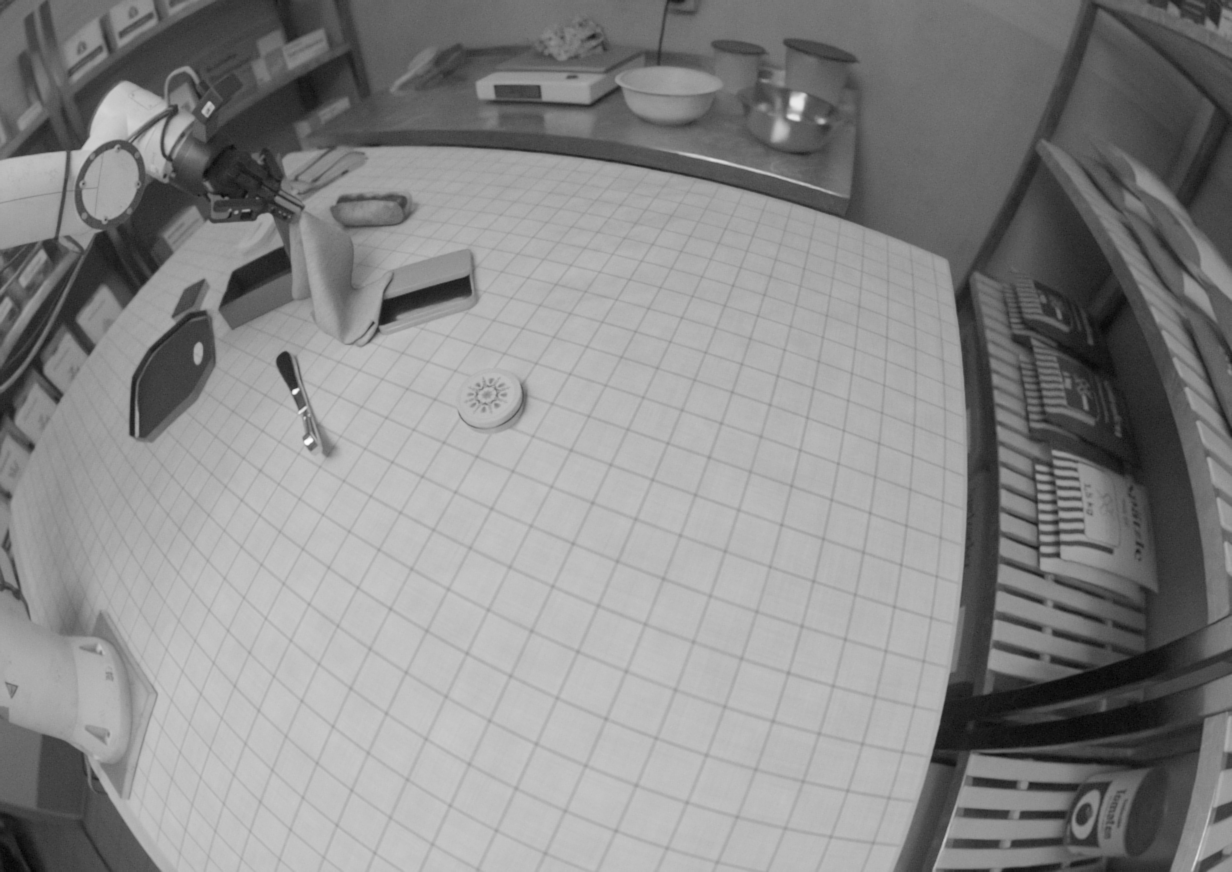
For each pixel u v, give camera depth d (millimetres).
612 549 377
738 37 947
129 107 193
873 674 319
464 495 399
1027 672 533
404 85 1094
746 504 398
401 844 242
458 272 522
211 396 460
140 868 473
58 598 282
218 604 328
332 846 230
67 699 156
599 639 339
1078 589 742
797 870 239
